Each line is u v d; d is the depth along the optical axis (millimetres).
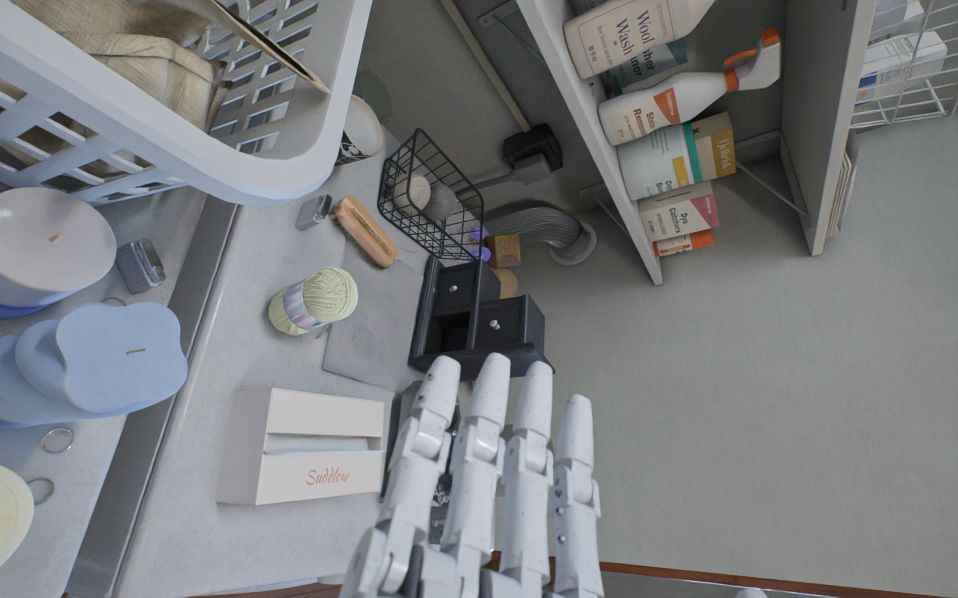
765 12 802
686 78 683
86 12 326
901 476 796
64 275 302
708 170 1043
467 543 119
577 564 134
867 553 782
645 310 1151
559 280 1320
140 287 422
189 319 516
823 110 698
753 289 1038
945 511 753
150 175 313
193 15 382
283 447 483
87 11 326
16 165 373
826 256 987
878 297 911
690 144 791
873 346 886
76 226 313
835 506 826
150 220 459
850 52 554
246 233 552
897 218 946
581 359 1190
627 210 868
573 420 172
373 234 696
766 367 966
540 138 1042
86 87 208
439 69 935
